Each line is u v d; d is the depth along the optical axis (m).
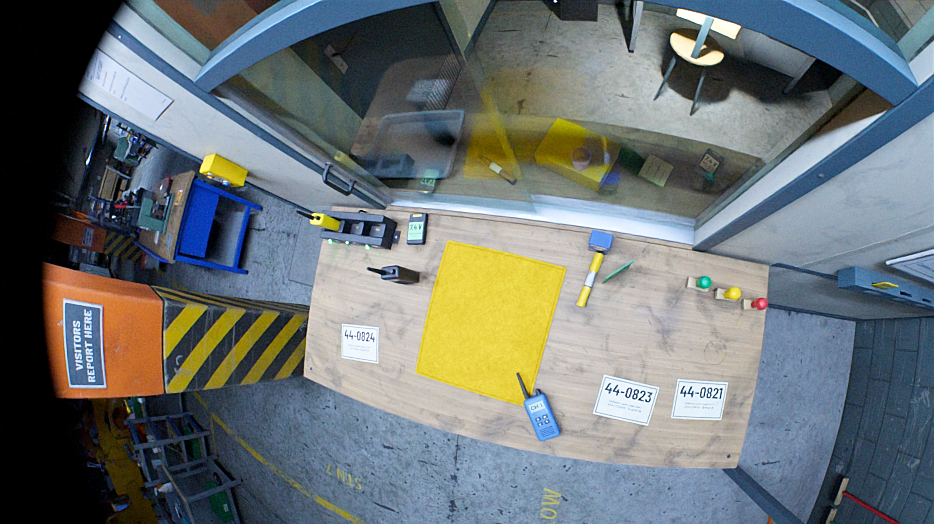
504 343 0.771
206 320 0.748
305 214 0.673
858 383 1.428
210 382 0.743
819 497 1.403
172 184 1.079
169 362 0.518
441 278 0.800
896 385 1.081
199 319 0.707
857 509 1.008
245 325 0.990
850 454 1.288
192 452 1.455
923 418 0.794
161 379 0.459
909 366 1.011
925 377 0.864
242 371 0.955
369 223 0.789
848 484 1.191
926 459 0.662
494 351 0.769
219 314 0.826
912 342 1.024
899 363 1.099
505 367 0.763
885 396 1.150
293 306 1.533
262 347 1.103
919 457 0.719
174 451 1.146
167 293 0.597
